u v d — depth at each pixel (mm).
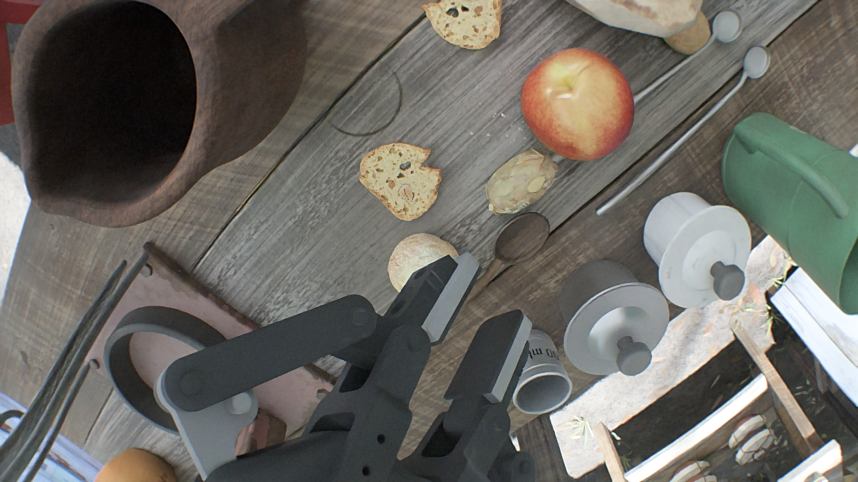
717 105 319
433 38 301
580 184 366
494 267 386
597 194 376
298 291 400
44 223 339
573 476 2070
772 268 1509
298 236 373
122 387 401
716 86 323
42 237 346
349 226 372
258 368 103
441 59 309
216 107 153
